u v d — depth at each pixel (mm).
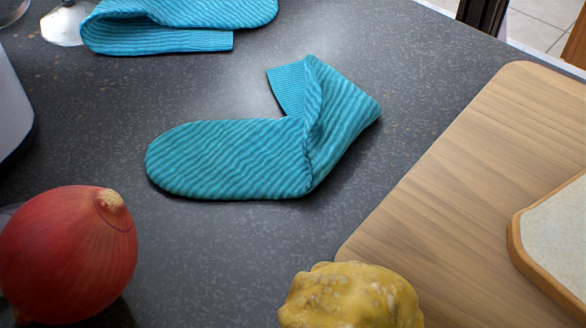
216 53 486
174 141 415
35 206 297
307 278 293
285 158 405
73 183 398
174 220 379
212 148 412
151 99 450
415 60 482
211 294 346
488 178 380
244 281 351
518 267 335
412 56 485
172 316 337
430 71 473
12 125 387
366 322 270
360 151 418
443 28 509
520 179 379
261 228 376
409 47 492
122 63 477
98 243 292
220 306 341
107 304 312
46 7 525
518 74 444
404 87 461
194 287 349
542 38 1967
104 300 304
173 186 390
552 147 397
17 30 504
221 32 496
